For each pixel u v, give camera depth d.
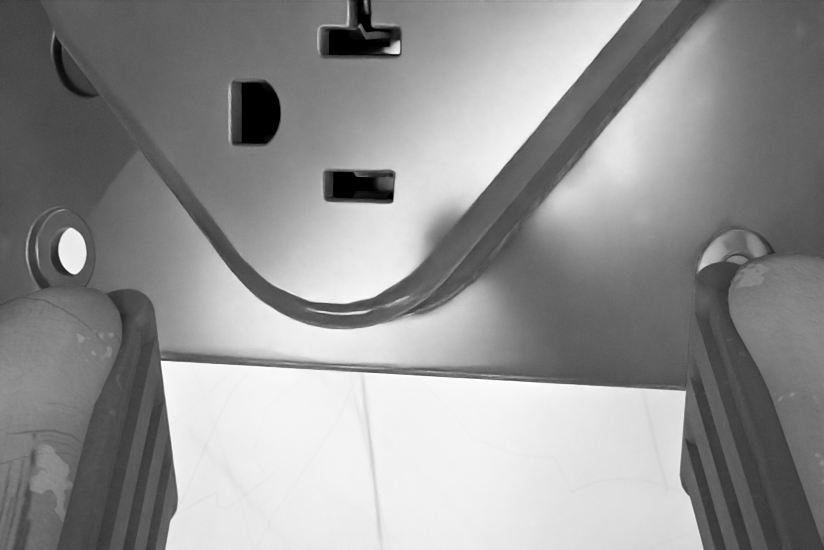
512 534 0.203
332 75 0.155
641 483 0.198
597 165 0.167
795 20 0.161
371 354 0.177
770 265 0.096
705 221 0.165
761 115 0.163
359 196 0.160
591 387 0.199
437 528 0.206
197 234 0.181
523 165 0.151
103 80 0.162
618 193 0.167
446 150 0.153
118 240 0.184
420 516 0.207
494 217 0.153
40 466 0.084
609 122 0.167
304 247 0.157
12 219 0.187
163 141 0.160
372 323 0.157
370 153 0.155
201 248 0.181
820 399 0.086
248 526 0.213
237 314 0.180
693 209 0.165
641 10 0.147
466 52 0.151
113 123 0.182
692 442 0.102
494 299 0.172
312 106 0.156
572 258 0.169
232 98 0.158
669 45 0.164
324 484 0.210
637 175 0.166
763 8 0.162
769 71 0.162
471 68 0.151
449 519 0.205
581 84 0.149
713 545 0.095
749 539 0.085
